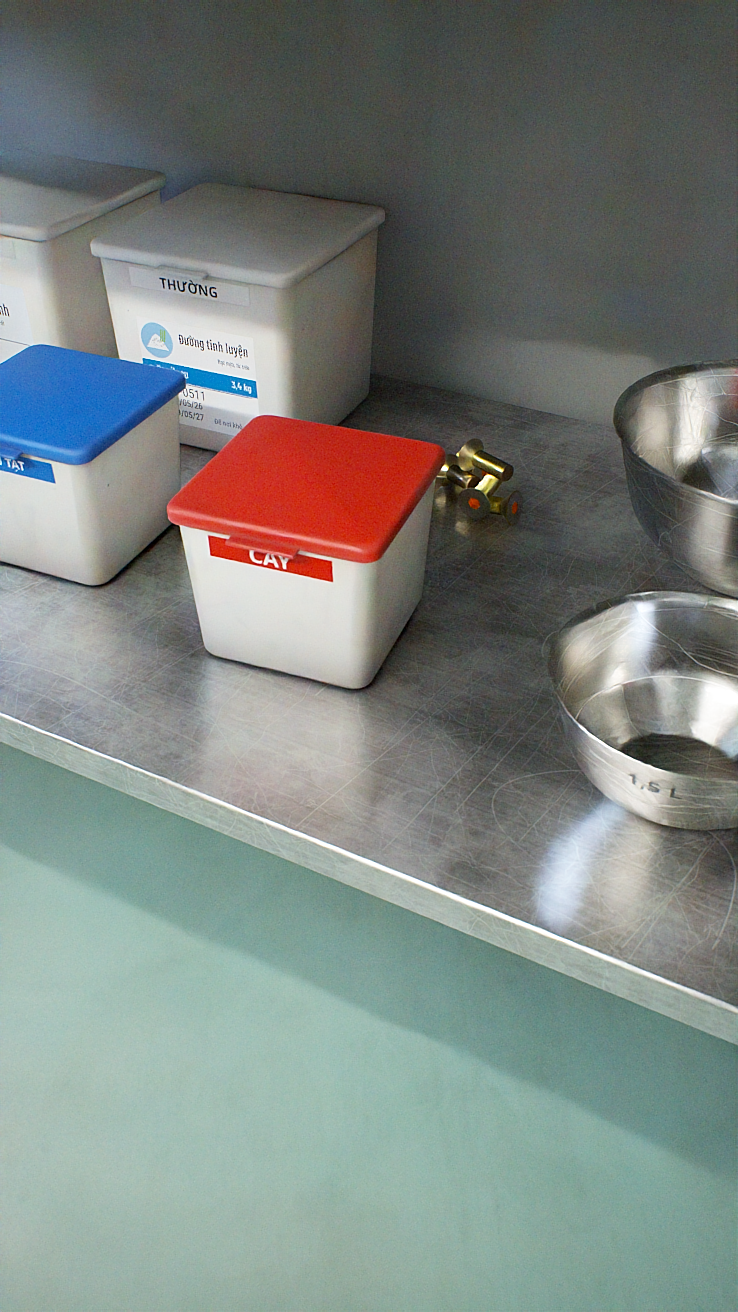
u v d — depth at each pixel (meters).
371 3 1.103
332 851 0.735
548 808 0.760
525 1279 0.739
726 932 0.681
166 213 1.116
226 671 0.873
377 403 1.228
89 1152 0.806
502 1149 0.807
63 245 1.118
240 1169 0.796
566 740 0.812
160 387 0.951
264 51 1.180
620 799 0.710
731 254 1.072
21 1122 0.824
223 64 1.209
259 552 0.799
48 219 1.102
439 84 1.114
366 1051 0.868
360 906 0.976
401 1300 0.729
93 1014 0.894
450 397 1.239
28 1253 0.752
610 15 1.011
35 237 1.087
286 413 1.078
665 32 0.998
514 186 1.133
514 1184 0.787
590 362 1.196
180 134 1.278
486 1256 0.750
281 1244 0.756
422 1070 0.855
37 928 0.959
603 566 0.984
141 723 0.827
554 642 0.752
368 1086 0.845
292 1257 0.750
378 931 0.956
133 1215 0.771
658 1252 0.752
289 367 1.049
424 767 0.791
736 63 0.985
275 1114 0.828
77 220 1.118
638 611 0.798
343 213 1.114
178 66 1.234
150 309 1.071
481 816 0.755
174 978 0.920
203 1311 0.724
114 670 0.875
